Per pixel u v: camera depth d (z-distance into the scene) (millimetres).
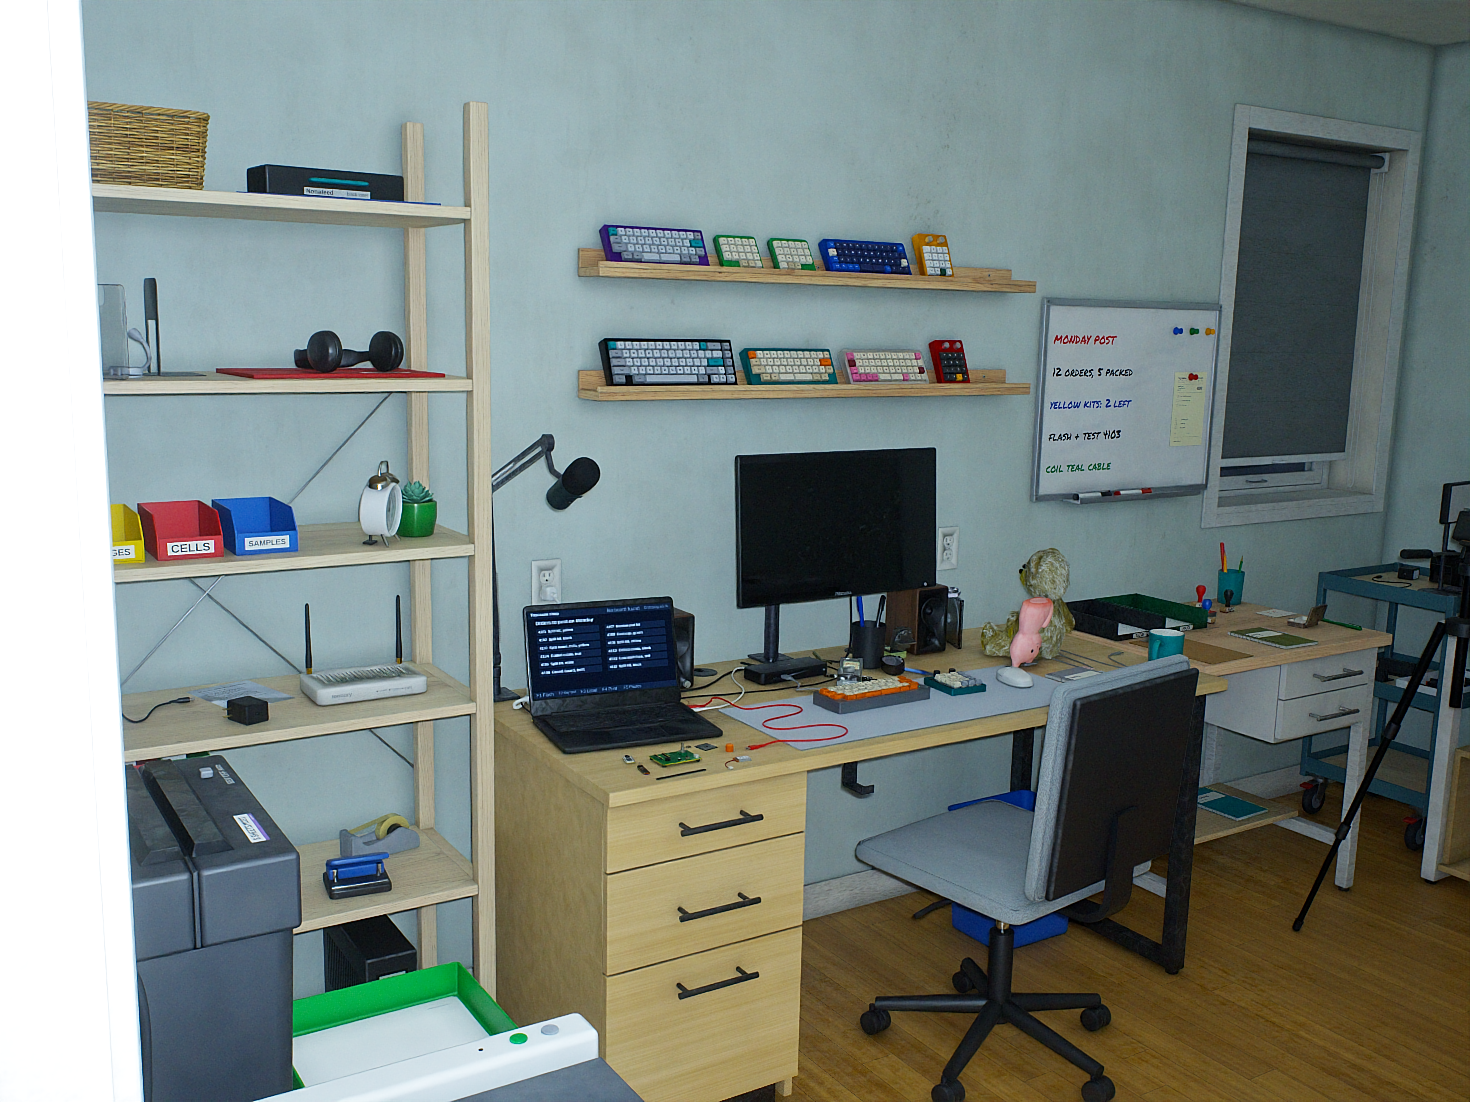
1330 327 4475
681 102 2990
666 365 3013
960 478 3592
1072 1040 2968
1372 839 4184
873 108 3262
